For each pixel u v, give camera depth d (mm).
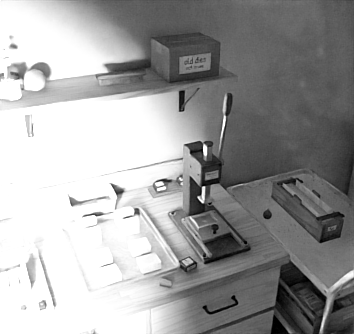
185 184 1689
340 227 1765
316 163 2369
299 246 1743
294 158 2285
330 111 2243
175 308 1501
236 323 1679
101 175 1864
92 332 1735
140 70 1590
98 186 1828
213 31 1784
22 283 1364
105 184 1836
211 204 1803
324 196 2041
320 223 1731
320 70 2099
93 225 1654
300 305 1770
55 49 1565
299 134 2226
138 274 1486
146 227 1699
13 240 1632
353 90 2245
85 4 1540
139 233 1668
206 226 1644
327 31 2016
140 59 1710
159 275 1479
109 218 1738
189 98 1780
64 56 1588
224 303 1597
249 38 1866
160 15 1666
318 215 1760
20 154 1681
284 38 1937
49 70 1588
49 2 1491
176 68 1572
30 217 1750
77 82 1585
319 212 1816
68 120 1699
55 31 1539
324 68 2104
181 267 1502
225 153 2085
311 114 2199
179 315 1525
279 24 1896
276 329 2104
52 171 1765
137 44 1679
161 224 1721
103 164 1845
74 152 1768
